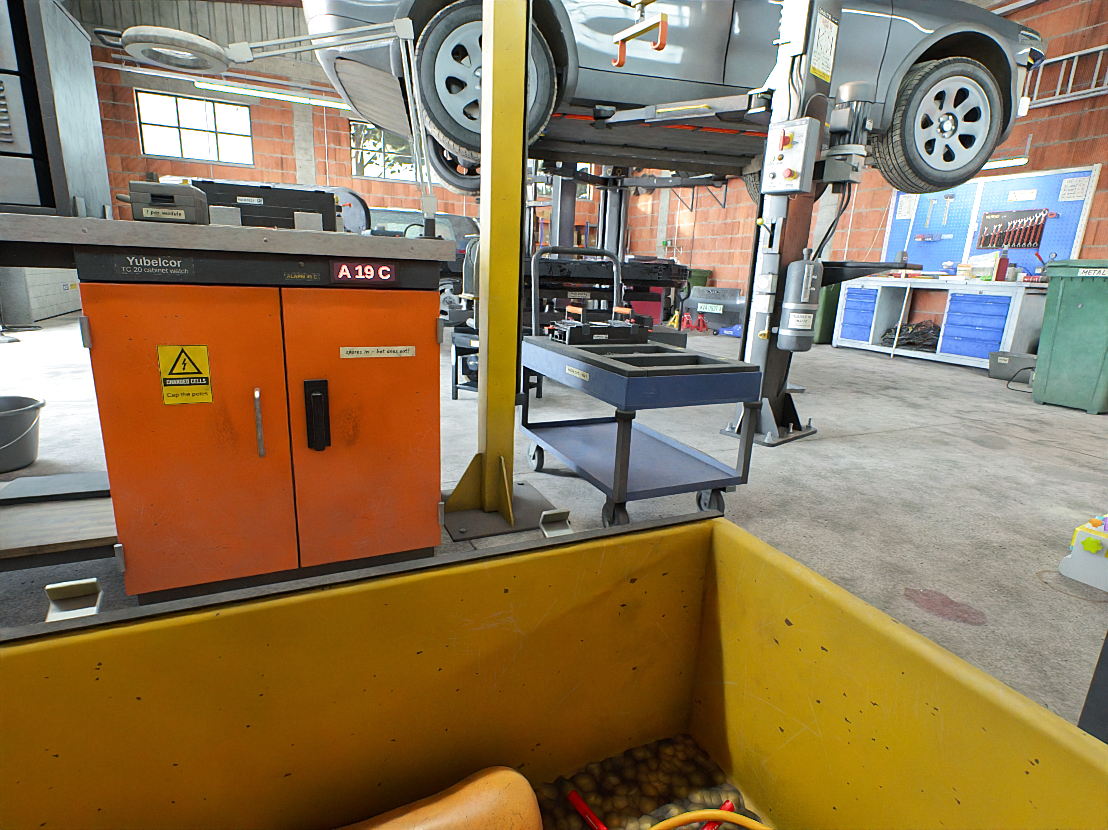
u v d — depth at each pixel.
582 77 3.140
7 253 1.076
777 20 3.234
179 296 1.151
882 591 1.577
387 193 10.625
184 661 0.267
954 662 0.253
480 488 1.957
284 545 1.355
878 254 7.448
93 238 1.061
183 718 0.273
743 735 0.374
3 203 1.036
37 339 5.197
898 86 3.460
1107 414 4.002
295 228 1.555
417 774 0.337
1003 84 3.665
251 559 1.331
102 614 0.258
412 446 1.427
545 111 3.131
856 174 2.683
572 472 2.396
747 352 3.029
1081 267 3.918
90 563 1.543
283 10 9.404
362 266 1.274
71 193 1.057
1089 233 5.491
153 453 1.198
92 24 8.467
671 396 1.668
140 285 1.120
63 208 1.045
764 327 2.941
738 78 3.301
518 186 1.717
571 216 6.975
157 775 0.274
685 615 0.399
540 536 1.812
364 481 1.398
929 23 3.392
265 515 1.321
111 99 8.710
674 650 0.402
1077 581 1.678
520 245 1.790
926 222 6.768
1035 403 4.277
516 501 2.044
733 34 3.217
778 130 2.642
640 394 1.621
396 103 3.674
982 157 3.663
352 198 5.628
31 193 1.044
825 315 7.480
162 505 1.228
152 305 1.136
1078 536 1.673
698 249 10.661
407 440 1.418
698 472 1.960
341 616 0.294
